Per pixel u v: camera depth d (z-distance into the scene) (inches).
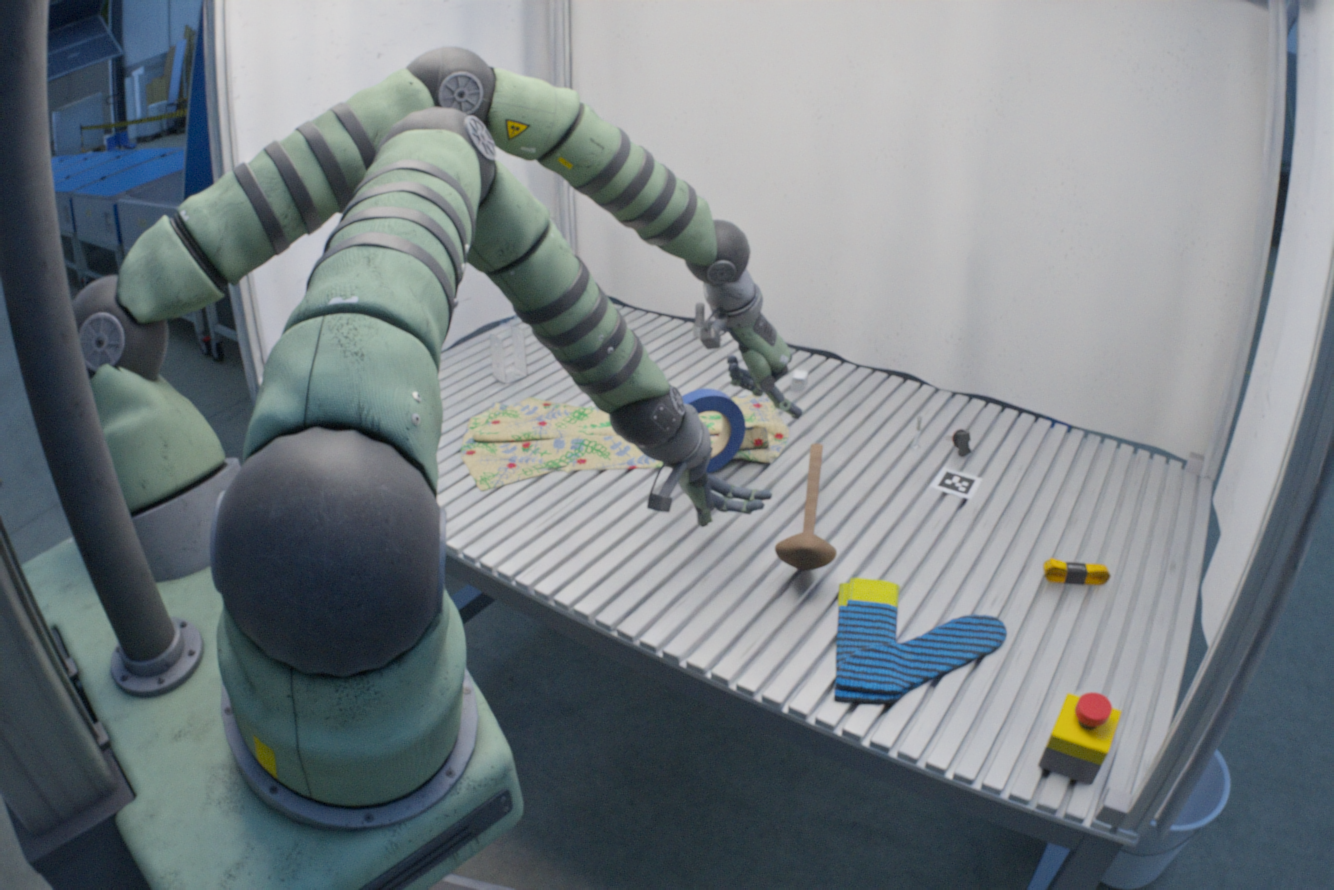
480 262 29.21
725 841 63.00
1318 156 27.14
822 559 40.95
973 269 56.60
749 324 42.26
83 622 22.72
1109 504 48.31
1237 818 58.22
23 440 118.50
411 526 14.58
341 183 27.68
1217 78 41.07
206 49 41.61
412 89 28.02
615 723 74.28
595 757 70.73
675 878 59.83
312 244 54.58
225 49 41.39
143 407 24.89
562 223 73.76
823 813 65.20
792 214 63.14
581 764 69.99
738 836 63.42
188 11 562.45
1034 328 56.33
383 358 16.49
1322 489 19.50
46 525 96.45
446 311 20.26
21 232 14.32
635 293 74.73
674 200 35.74
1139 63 43.52
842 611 40.61
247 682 15.65
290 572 13.18
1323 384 18.43
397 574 14.19
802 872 60.09
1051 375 56.84
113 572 19.12
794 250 64.44
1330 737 63.60
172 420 25.52
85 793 16.33
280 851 16.63
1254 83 39.46
